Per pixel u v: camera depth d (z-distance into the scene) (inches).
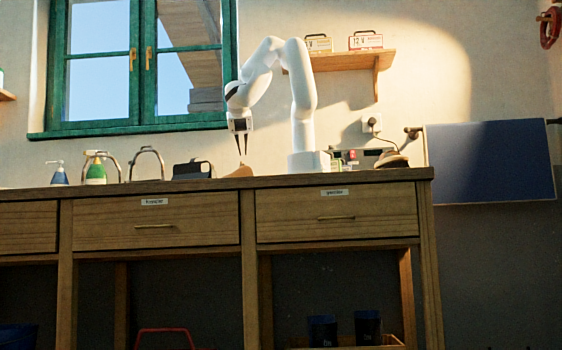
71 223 69.09
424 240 65.40
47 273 91.82
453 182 84.67
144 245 67.28
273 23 96.60
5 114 97.39
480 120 90.78
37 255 68.90
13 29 100.29
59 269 68.17
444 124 86.77
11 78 98.55
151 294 89.92
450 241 87.65
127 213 68.15
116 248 67.49
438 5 94.89
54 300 90.95
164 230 67.42
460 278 86.55
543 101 90.54
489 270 86.41
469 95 91.69
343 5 96.14
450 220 88.22
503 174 84.45
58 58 103.50
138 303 89.82
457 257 87.14
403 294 83.28
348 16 95.70
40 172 94.97
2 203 69.63
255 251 66.71
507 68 92.01
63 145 95.53
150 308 89.53
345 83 93.64
